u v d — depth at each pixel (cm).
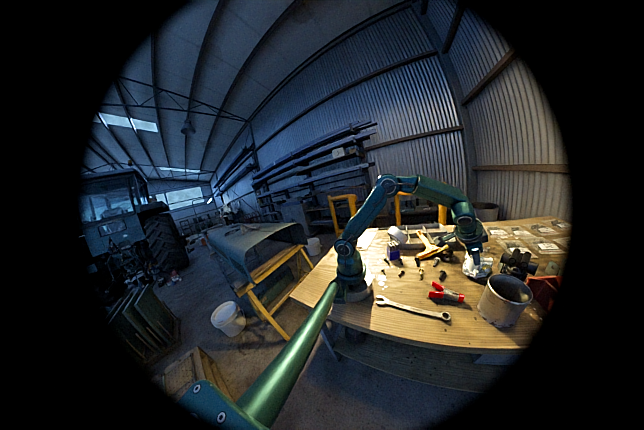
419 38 112.4
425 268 39.1
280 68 244.3
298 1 92.7
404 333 21.1
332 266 58.2
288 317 102.8
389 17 114.6
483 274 23.4
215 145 528.9
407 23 107.2
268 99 334.1
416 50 125.9
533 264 10.9
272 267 99.4
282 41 172.6
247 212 640.5
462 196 20.0
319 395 38.0
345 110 240.0
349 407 29.9
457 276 29.4
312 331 10.1
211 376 35.8
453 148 158.5
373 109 210.6
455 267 33.1
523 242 23.6
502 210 94.6
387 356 41.6
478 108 98.0
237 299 131.6
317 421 24.4
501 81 48.5
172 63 121.2
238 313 90.6
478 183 140.9
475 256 21.0
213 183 956.8
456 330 16.1
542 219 24.2
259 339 79.0
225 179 701.6
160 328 53.4
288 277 156.3
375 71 172.3
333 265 58.8
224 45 142.4
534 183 47.7
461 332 15.1
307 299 40.6
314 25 146.0
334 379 46.6
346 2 100.8
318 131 290.0
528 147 47.3
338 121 256.6
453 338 15.0
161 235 179.1
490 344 9.6
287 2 95.0
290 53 206.2
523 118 43.5
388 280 40.4
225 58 172.5
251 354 64.7
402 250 55.1
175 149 430.8
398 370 33.4
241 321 91.0
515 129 56.0
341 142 207.4
